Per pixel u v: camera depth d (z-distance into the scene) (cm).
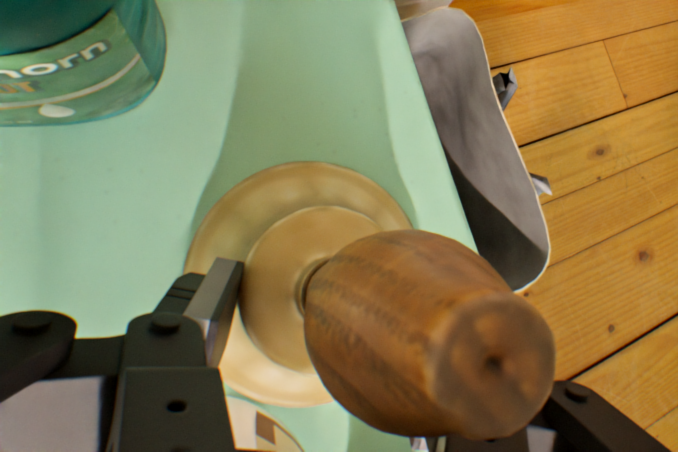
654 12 126.5
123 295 16.3
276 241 13.6
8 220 15.6
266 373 15.9
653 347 104.6
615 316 103.1
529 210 70.4
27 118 14.9
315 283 7.3
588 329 100.2
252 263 13.4
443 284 5.2
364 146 20.6
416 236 6.7
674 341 106.8
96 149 17.0
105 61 13.1
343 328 5.7
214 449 5.8
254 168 18.9
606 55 117.7
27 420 7.4
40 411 7.5
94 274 16.1
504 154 70.0
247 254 13.8
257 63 19.8
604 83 115.6
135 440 5.6
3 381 6.8
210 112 18.7
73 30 11.1
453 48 73.7
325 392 17.1
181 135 18.2
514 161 68.4
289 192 17.5
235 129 18.9
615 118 114.5
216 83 19.1
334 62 21.0
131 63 14.5
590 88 113.9
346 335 5.7
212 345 9.8
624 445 9.0
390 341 5.0
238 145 18.9
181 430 6.0
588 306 101.4
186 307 10.7
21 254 15.5
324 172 19.0
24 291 15.3
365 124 20.9
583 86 113.3
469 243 21.3
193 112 18.5
